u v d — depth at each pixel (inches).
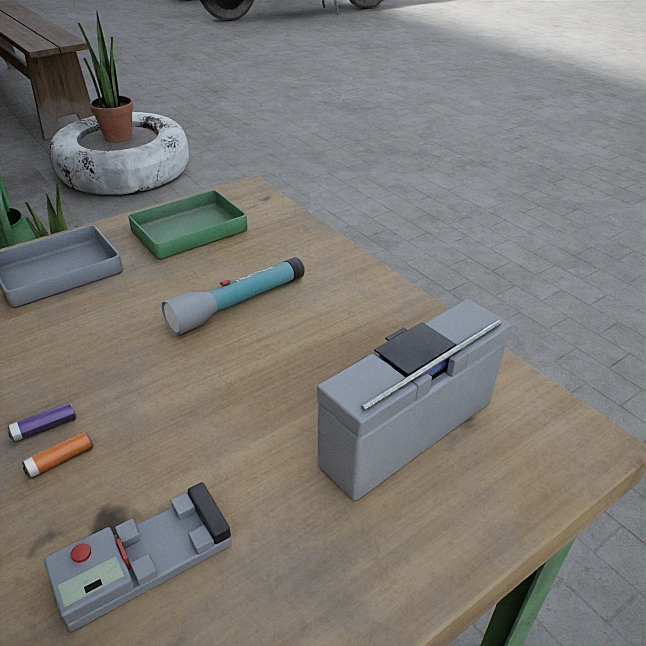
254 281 24.35
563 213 94.11
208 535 15.69
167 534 16.05
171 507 17.15
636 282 79.56
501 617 28.35
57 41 106.01
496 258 83.79
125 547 15.70
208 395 20.61
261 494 17.52
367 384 16.17
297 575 15.61
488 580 15.55
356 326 23.60
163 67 151.50
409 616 14.81
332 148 112.96
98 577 14.60
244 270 26.57
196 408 20.13
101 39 93.04
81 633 14.42
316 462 18.44
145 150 95.26
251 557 15.99
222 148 112.46
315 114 126.78
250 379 21.24
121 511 17.04
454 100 134.44
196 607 14.94
